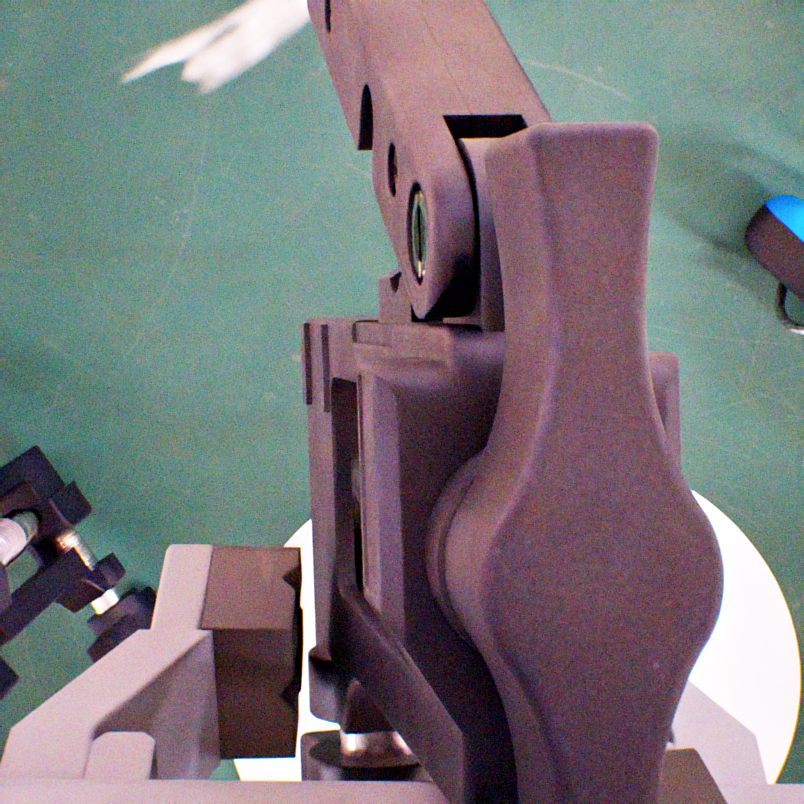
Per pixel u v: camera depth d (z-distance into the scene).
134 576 0.539
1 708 0.556
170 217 0.497
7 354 0.511
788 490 0.533
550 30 0.479
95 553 0.536
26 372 0.513
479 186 0.132
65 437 0.521
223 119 0.486
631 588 0.114
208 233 0.499
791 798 0.149
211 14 0.475
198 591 0.187
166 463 0.525
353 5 0.165
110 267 0.502
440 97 0.145
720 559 0.115
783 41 0.481
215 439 0.523
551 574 0.113
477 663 0.130
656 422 0.114
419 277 0.139
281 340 0.511
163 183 0.493
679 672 0.115
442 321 0.153
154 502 0.530
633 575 0.114
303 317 0.509
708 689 0.537
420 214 0.138
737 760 0.164
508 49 0.156
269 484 0.528
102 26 0.476
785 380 0.519
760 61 0.483
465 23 0.160
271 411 0.519
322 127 0.488
